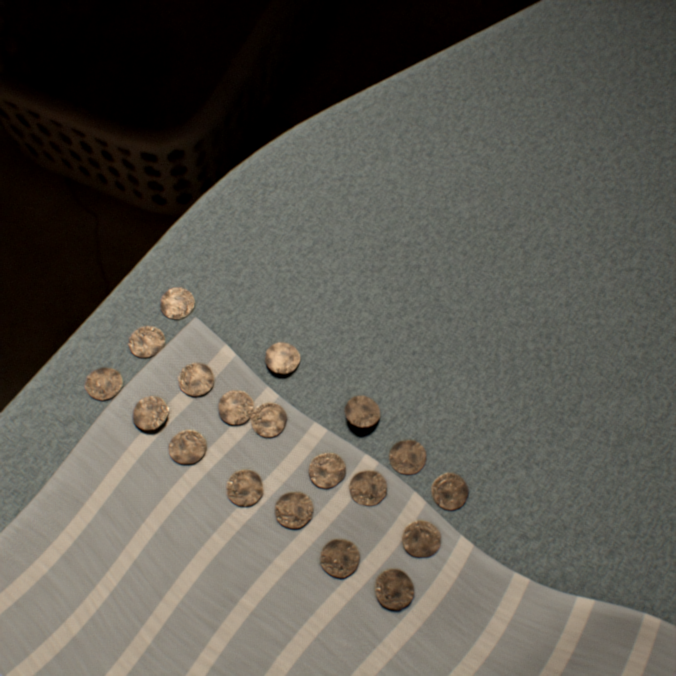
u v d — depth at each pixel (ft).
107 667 1.592
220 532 1.679
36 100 4.462
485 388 1.791
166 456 1.731
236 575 1.651
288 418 1.760
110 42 5.742
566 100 2.049
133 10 5.837
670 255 1.905
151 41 5.750
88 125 4.418
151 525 1.683
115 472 1.718
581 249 1.909
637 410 1.777
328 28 5.826
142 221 5.290
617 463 1.737
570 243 1.914
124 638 1.610
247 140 5.445
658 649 1.605
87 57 5.697
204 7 5.854
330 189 1.958
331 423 1.761
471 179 1.970
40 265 5.176
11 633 1.612
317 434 1.749
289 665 1.595
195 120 4.431
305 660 1.598
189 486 1.711
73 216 5.297
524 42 2.108
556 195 1.957
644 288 1.876
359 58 5.741
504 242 1.913
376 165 1.982
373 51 5.762
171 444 1.738
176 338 1.821
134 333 1.825
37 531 1.677
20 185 5.370
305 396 1.781
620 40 2.111
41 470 1.722
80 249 5.217
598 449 1.747
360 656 1.601
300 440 1.744
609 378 1.801
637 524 1.694
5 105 4.802
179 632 1.614
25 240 5.235
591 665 1.595
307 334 1.830
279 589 1.642
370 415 1.758
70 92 5.598
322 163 1.982
